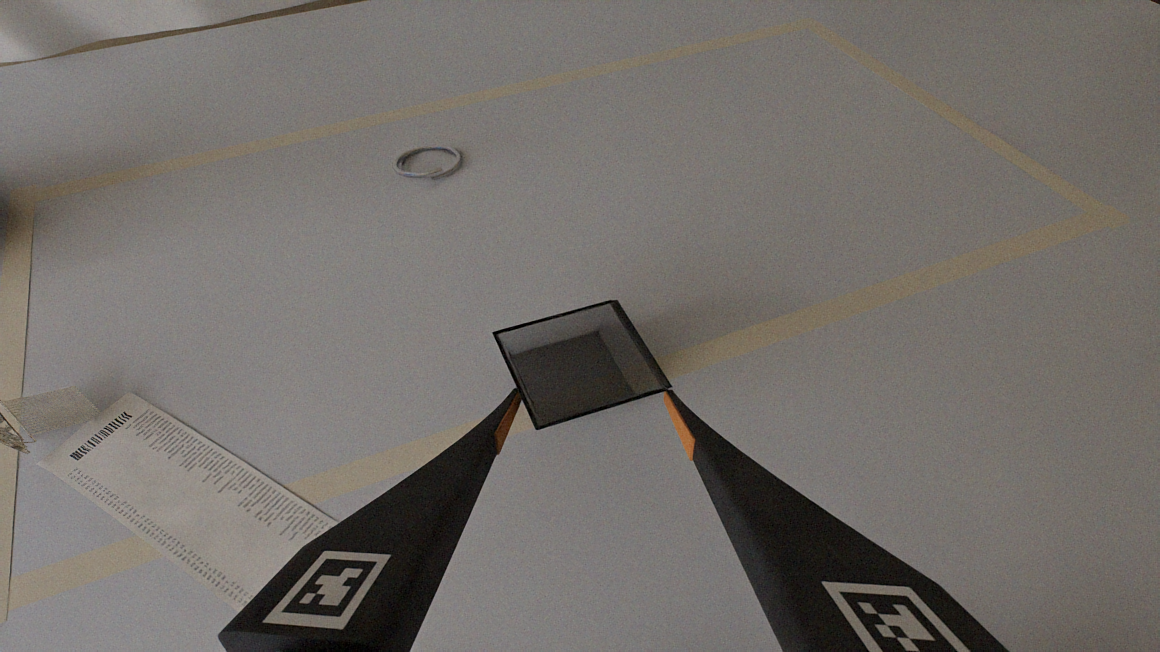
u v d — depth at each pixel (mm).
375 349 278
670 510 230
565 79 413
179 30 529
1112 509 227
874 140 367
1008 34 442
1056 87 399
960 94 396
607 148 366
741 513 101
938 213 327
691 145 367
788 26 453
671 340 278
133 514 231
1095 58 420
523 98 401
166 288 302
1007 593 210
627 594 212
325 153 368
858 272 302
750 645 201
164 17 451
